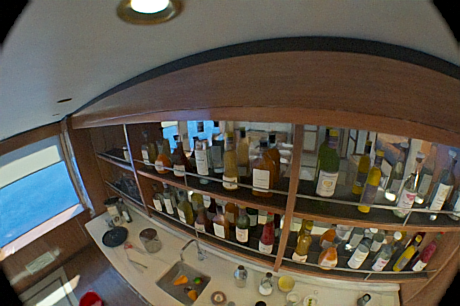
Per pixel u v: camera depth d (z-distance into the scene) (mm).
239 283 810
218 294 781
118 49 208
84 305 912
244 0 129
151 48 248
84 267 1476
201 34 224
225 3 135
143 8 127
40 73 145
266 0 127
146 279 862
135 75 441
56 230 1364
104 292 1225
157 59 327
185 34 215
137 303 1223
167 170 915
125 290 1350
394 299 431
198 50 309
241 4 138
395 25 94
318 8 126
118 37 166
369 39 165
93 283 1289
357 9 101
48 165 1449
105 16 104
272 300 734
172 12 139
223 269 995
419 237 349
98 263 1631
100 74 317
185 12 147
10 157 852
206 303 738
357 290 631
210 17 168
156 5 128
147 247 1071
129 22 133
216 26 198
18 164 981
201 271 991
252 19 177
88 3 70
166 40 226
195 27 194
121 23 132
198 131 709
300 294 738
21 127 627
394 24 94
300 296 694
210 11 152
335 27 163
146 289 784
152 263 1008
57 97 364
